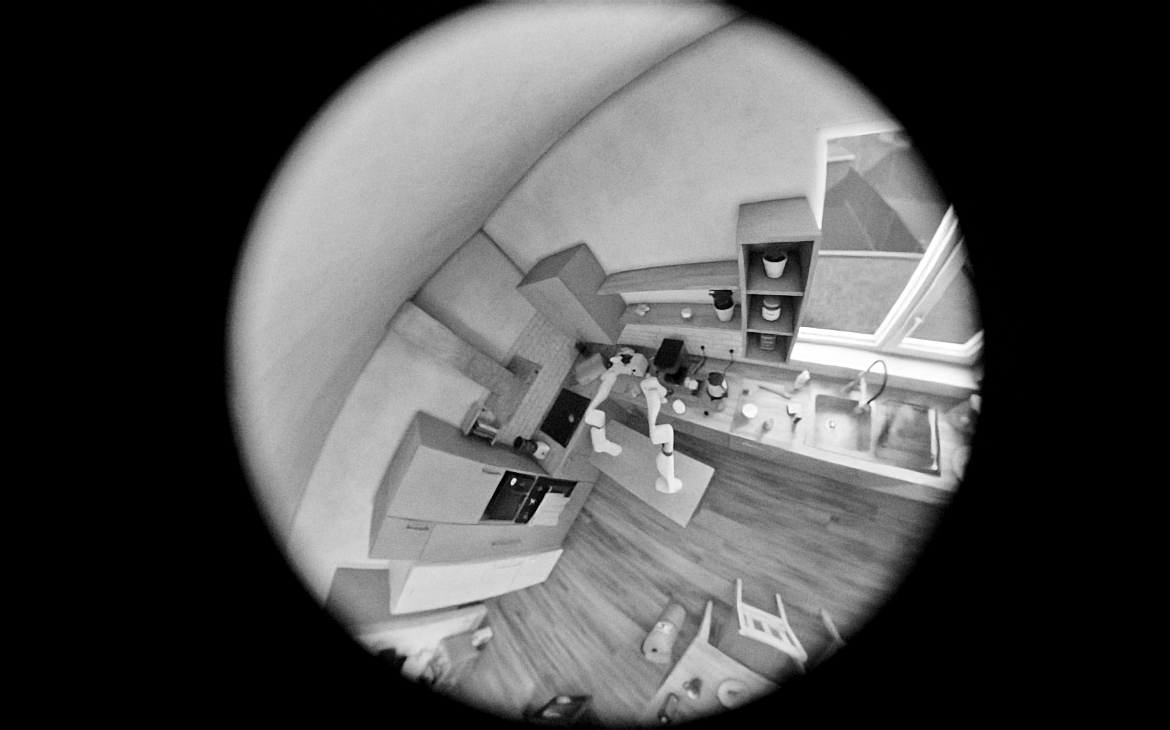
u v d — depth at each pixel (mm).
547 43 124
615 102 464
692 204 715
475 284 1598
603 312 1442
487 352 1788
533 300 1558
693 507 1113
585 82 280
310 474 707
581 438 2061
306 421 394
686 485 1222
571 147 680
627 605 1389
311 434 503
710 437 1756
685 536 1609
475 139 261
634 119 501
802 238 392
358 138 87
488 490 1332
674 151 555
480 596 1205
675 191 699
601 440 1312
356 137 85
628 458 1560
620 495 2211
